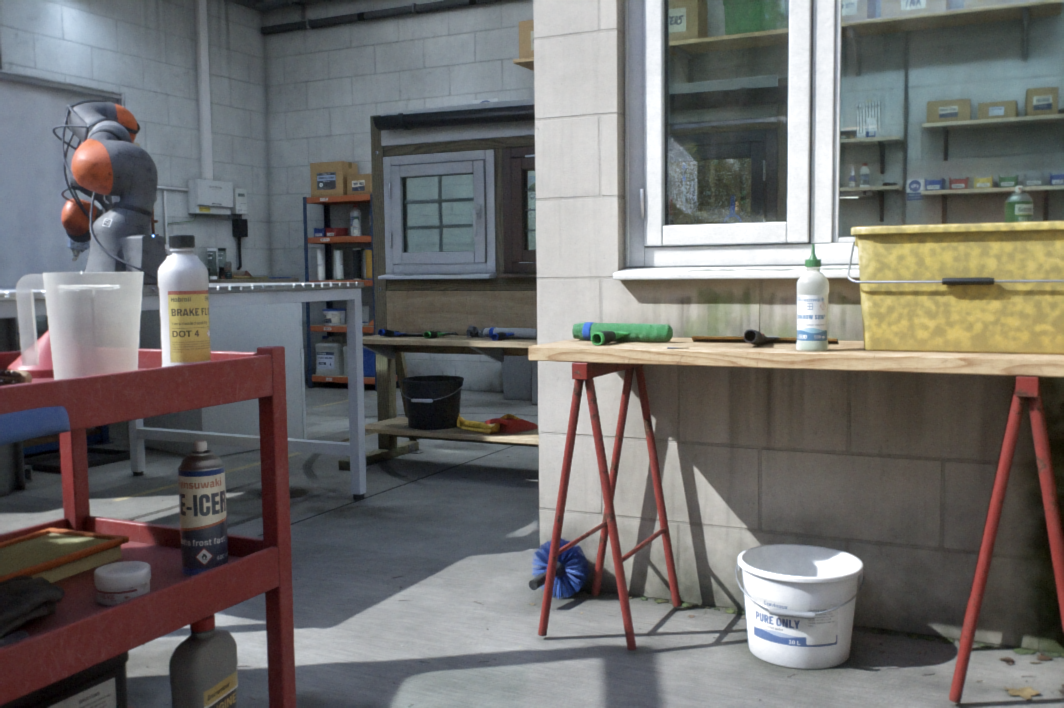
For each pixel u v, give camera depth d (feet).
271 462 4.893
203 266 4.766
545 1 9.450
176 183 25.264
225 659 4.869
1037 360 6.631
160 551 5.217
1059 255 6.795
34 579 4.241
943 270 7.098
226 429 17.166
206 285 4.773
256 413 17.599
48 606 4.177
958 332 7.120
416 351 16.315
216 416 17.011
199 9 25.577
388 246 16.353
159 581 4.708
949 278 7.040
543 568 9.593
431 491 14.178
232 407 17.235
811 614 7.602
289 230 28.125
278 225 28.277
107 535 5.136
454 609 9.235
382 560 10.827
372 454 16.268
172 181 25.146
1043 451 6.685
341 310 26.820
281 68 27.805
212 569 4.546
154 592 4.230
